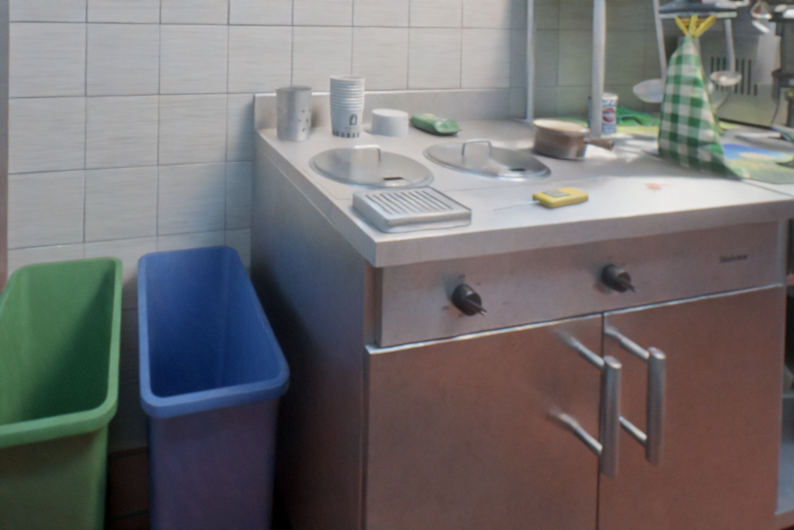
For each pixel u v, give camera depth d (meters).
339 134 1.234
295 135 1.183
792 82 1.363
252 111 1.340
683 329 0.809
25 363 1.155
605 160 1.064
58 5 1.213
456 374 0.703
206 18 1.304
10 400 1.046
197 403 0.769
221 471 0.802
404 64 1.451
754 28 1.800
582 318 0.757
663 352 0.799
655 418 0.722
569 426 0.755
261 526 0.826
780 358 0.867
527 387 0.734
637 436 0.748
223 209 1.326
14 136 1.195
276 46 1.353
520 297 0.729
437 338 0.702
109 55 1.245
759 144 1.234
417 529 0.693
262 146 1.224
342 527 0.744
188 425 0.783
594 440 0.736
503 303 0.722
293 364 0.974
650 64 1.682
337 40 1.397
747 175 0.958
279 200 1.079
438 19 1.476
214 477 0.799
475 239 0.693
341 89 1.221
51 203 1.218
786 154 1.141
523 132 1.325
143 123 1.269
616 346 0.774
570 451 0.756
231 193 1.330
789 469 1.000
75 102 1.228
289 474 0.989
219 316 1.275
